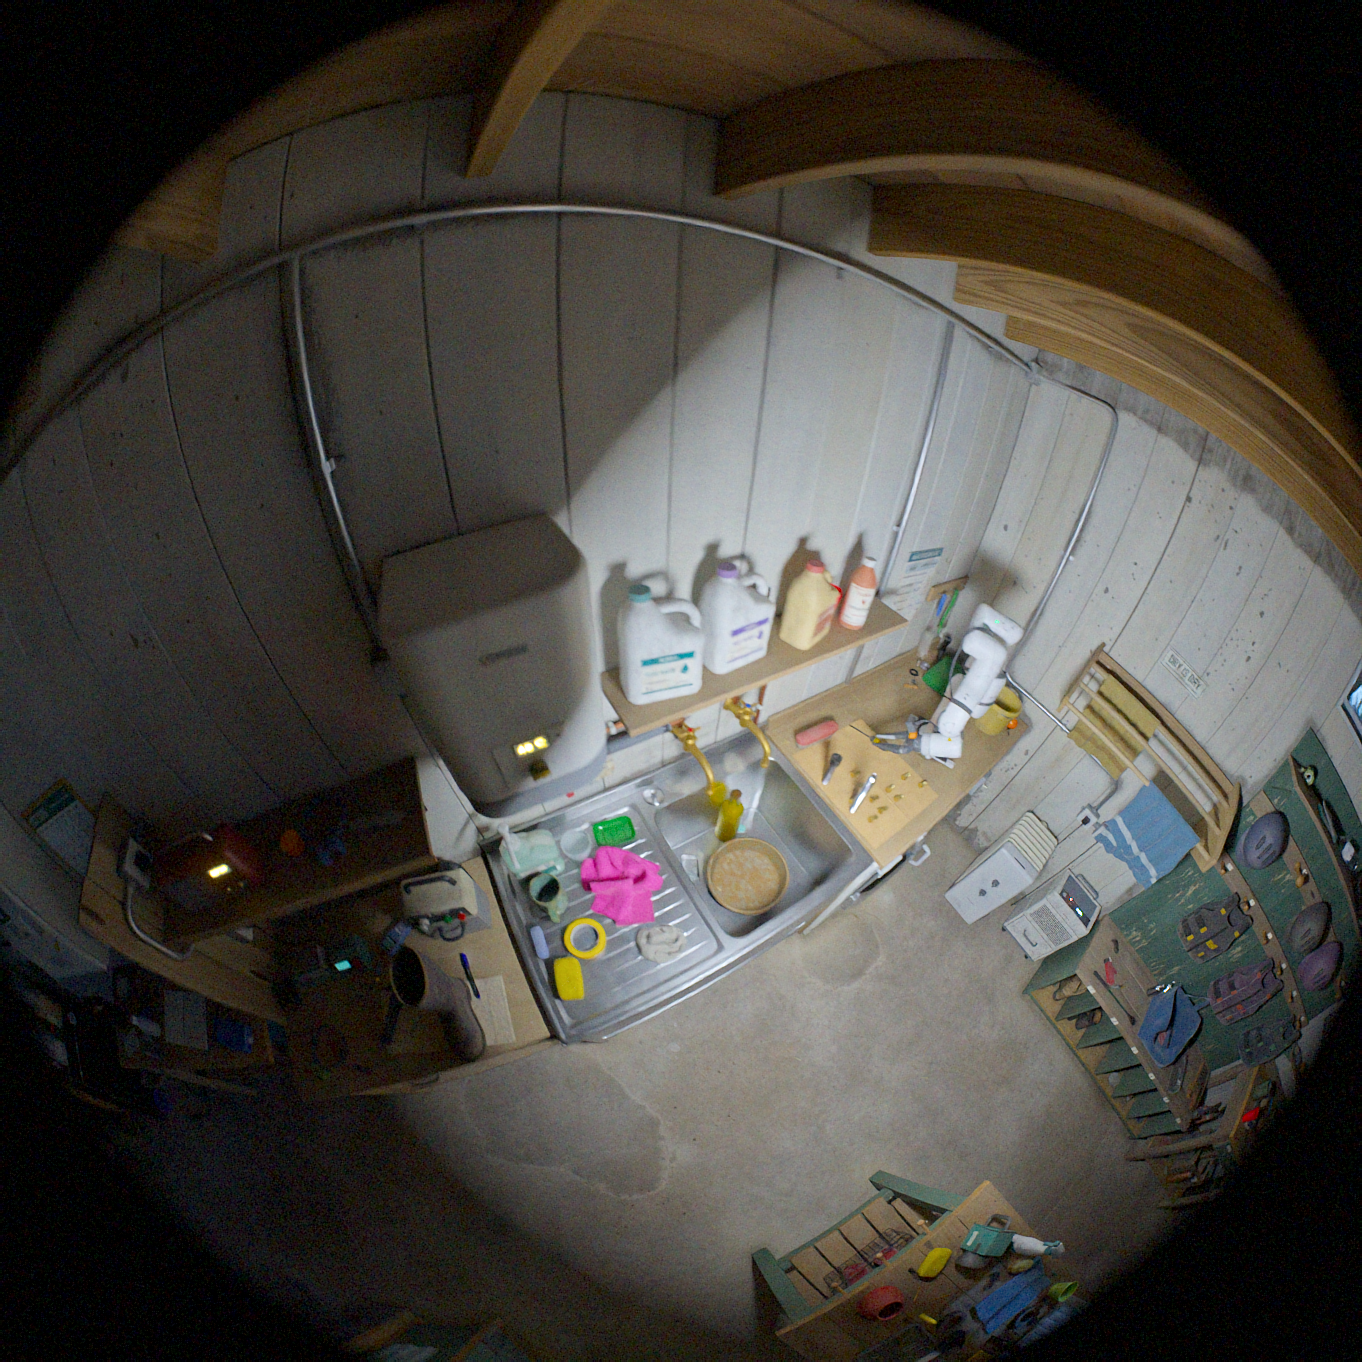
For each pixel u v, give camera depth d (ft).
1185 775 3.103
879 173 1.187
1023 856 4.843
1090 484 3.483
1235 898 1.985
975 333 2.569
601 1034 3.266
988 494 4.621
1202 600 2.523
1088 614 4.142
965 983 5.251
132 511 0.798
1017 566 4.933
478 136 0.522
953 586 5.539
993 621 3.682
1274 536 1.268
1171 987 2.836
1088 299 1.302
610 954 3.321
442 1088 3.959
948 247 1.355
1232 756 2.369
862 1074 4.428
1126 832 3.309
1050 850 4.911
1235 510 1.715
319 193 0.486
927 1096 4.002
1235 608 2.087
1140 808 3.101
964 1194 2.560
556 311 1.538
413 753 2.788
